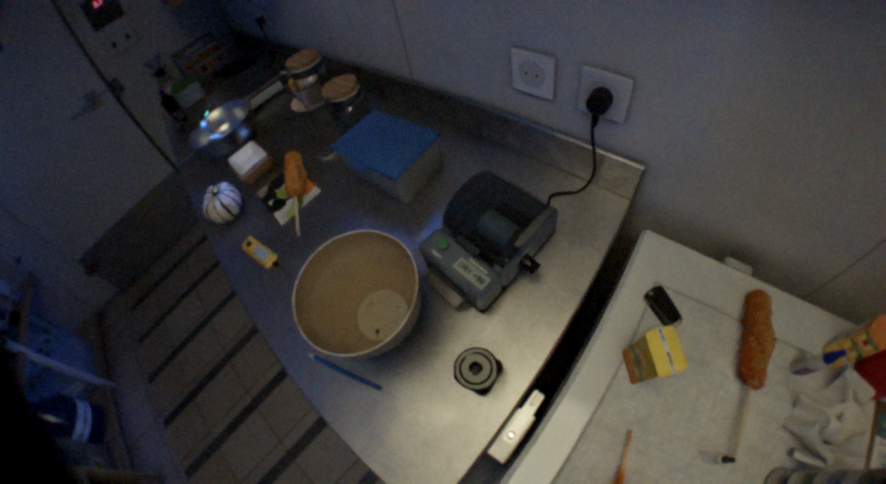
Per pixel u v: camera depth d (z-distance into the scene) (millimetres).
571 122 562
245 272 530
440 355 416
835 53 228
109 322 1212
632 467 283
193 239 1672
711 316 403
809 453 215
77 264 1117
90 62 968
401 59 750
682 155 455
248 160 738
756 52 295
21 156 735
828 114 268
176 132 940
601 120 517
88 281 1188
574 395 365
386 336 435
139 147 1324
